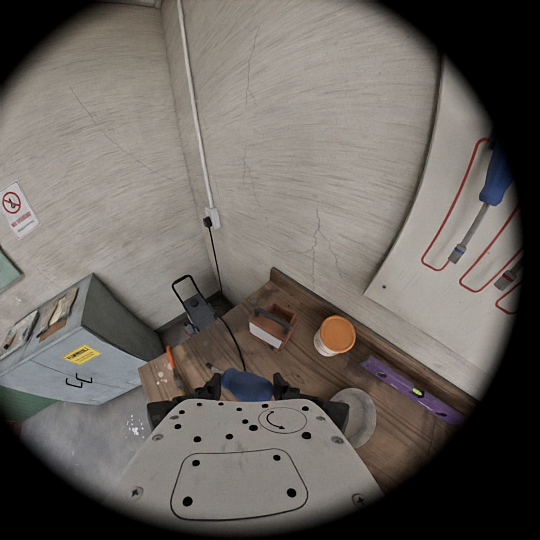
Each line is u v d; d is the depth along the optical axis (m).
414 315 0.140
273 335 0.292
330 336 0.284
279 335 0.285
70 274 0.533
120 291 0.822
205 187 0.710
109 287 0.753
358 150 0.163
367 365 0.223
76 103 0.224
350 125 0.147
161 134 0.594
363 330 0.275
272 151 0.314
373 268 0.231
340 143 0.182
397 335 0.197
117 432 0.383
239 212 0.573
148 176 0.673
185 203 0.907
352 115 0.134
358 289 0.281
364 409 0.143
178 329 1.277
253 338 0.393
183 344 0.390
